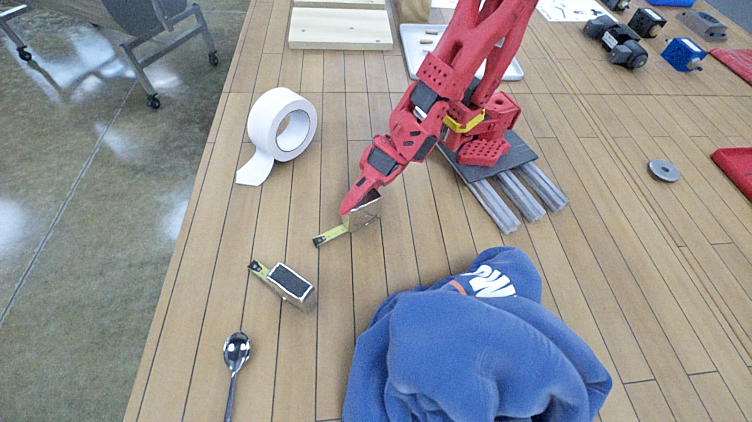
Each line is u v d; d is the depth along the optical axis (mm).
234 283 383
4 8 2309
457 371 218
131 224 1404
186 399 313
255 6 766
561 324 287
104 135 1684
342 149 521
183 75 2017
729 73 767
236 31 2353
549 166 536
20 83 1863
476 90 380
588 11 899
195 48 2193
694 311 408
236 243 412
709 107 676
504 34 318
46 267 1266
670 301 413
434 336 235
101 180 1522
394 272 407
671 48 761
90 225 1385
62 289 1224
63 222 1383
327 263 407
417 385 221
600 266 435
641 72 734
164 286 374
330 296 383
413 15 773
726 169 556
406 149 371
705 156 583
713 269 446
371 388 296
